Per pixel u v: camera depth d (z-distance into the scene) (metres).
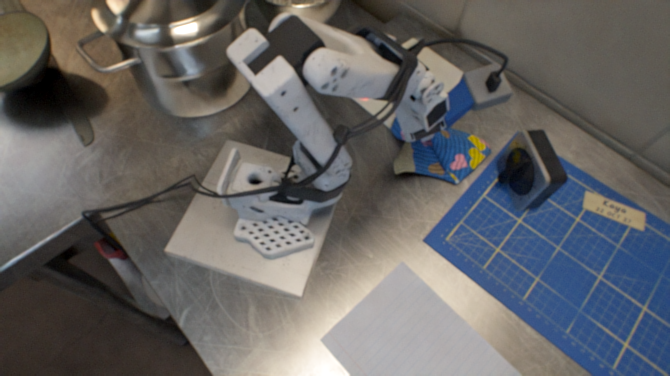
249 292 0.423
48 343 1.186
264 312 0.413
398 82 0.297
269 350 0.395
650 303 0.423
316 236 0.441
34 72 0.546
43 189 0.513
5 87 0.534
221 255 0.428
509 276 0.434
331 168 0.327
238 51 0.244
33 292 1.259
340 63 0.233
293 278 0.417
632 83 0.464
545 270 0.439
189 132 0.563
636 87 0.463
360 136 0.528
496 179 0.496
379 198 0.482
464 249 0.449
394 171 0.502
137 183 0.486
